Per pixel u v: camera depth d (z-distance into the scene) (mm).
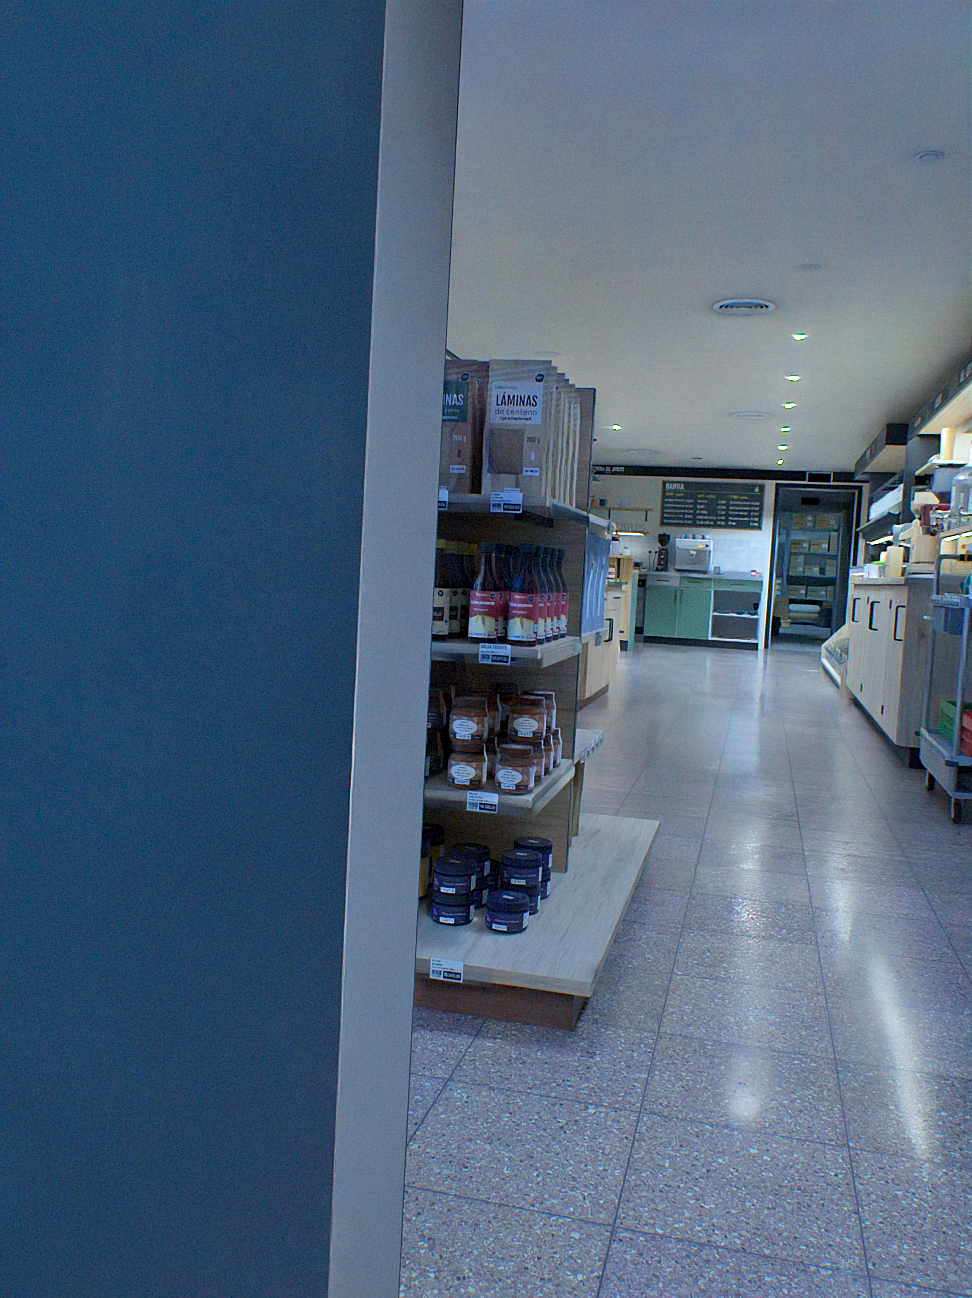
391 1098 1135
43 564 527
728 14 2728
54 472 530
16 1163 538
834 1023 2103
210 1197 746
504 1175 1515
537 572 2244
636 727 6045
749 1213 1456
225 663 714
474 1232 1382
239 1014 770
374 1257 1116
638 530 14149
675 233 4488
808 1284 1315
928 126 3323
